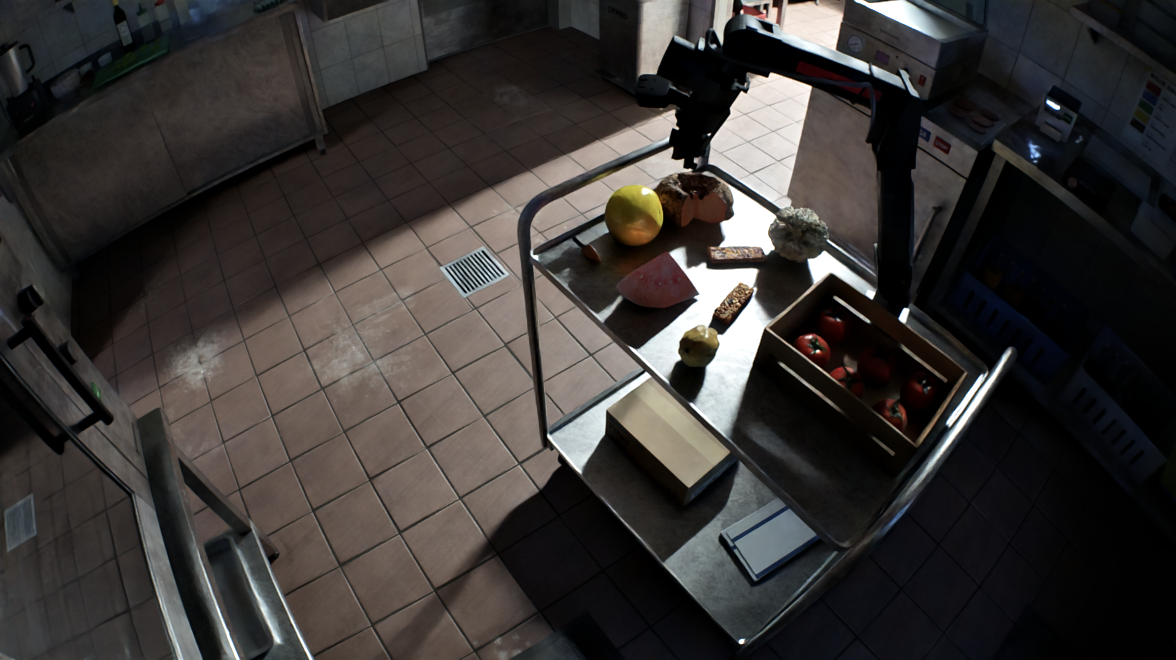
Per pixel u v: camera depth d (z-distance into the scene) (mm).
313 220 2571
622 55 3078
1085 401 1520
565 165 2780
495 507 1697
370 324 2158
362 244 2450
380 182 2737
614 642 1434
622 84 3213
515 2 3675
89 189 2115
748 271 1111
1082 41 1385
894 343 936
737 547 1386
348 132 3066
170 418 1871
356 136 3032
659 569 1567
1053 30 1467
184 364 2035
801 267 1118
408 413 1908
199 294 2283
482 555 1600
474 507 1697
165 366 2028
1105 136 1464
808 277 1101
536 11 3815
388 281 2303
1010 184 1946
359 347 2087
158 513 920
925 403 852
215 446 1806
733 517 1455
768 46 697
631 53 3009
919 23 1581
